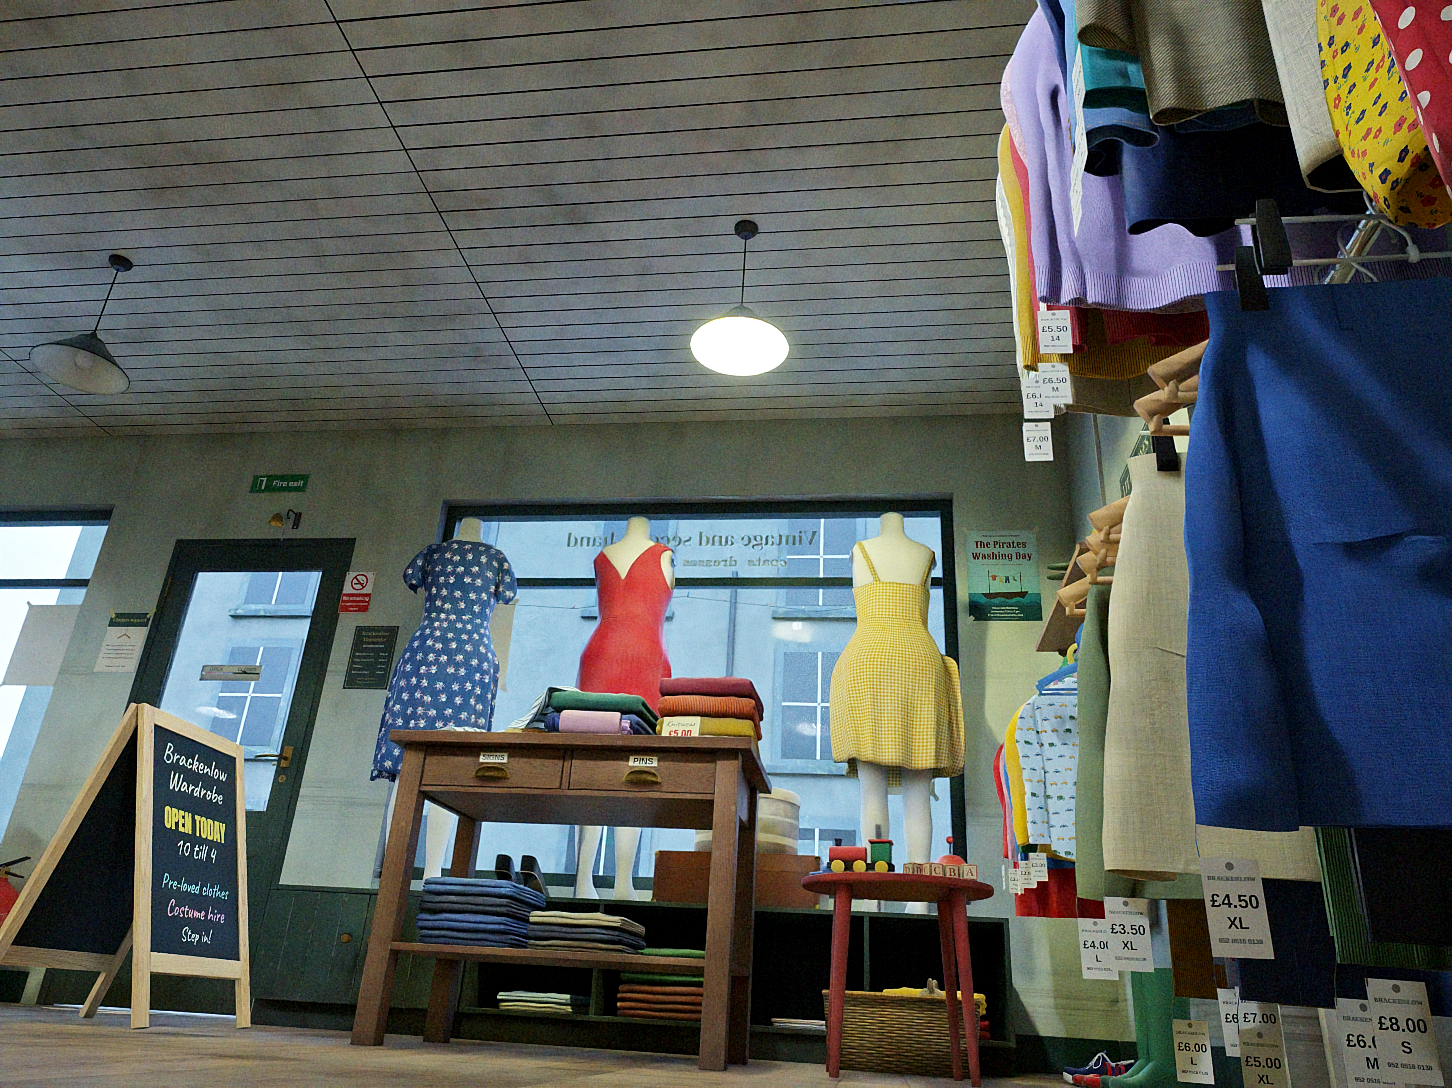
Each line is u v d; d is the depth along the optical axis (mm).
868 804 3687
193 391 4946
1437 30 473
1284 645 839
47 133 3483
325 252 3959
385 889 2677
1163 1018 2337
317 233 3863
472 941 2679
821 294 4017
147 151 3531
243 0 2969
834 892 2801
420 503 4956
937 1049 2823
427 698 4020
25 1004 4105
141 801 2850
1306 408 910
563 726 2774
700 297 4077
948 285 3925
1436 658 804
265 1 2967
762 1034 3226
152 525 5123
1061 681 2903
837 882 2600
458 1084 1530
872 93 3139
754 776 2967
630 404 4826
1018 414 4704
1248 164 1209
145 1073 1385
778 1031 3196
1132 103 1139
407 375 4709
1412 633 814
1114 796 1089
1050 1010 3678
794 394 4668
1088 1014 3656
